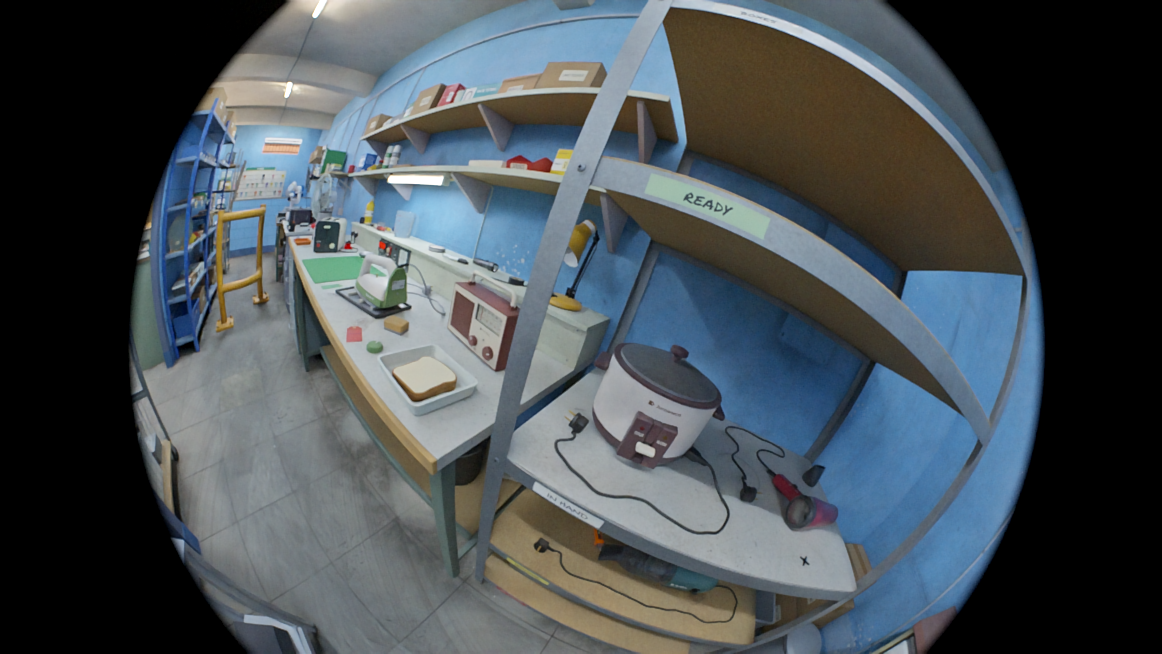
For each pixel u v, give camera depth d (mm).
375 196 1404
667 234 541
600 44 620
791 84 191
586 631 548
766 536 353
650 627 398
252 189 1563
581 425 503
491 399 516
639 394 442
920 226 210
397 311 675
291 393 919
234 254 1424
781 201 590
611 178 242
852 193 350
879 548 428
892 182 202
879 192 262
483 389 535
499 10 666
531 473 386
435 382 447
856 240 498
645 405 438
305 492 578
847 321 345
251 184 1459
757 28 114
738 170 612
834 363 617
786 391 708
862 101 110
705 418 449
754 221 198
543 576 484
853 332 391
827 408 648
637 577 538
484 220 1025
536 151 862
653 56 575
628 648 495
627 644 511
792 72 163
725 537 346
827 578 230
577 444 485
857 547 520
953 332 298
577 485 392
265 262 1904
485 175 760
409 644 326
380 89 1271
